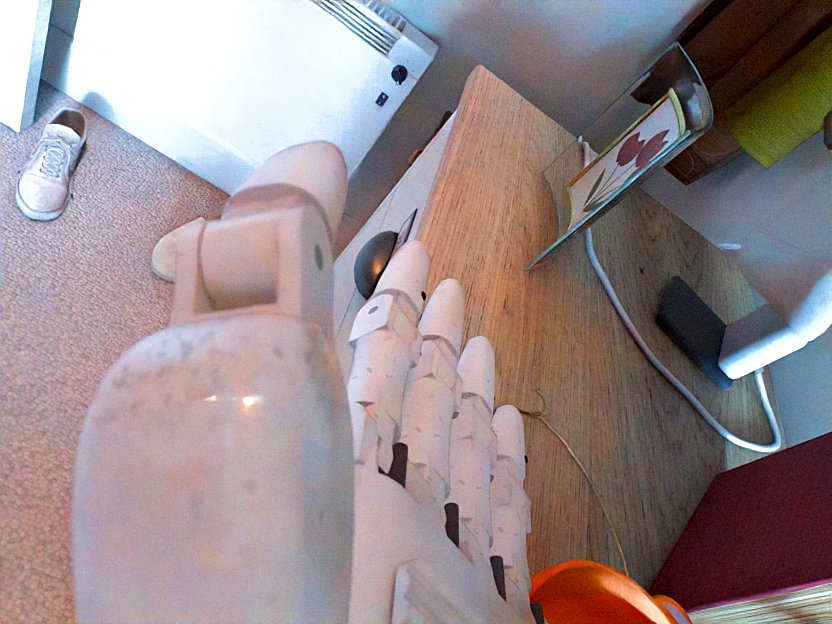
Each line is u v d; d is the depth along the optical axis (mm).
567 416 471
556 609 354
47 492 1011
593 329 550
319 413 55
